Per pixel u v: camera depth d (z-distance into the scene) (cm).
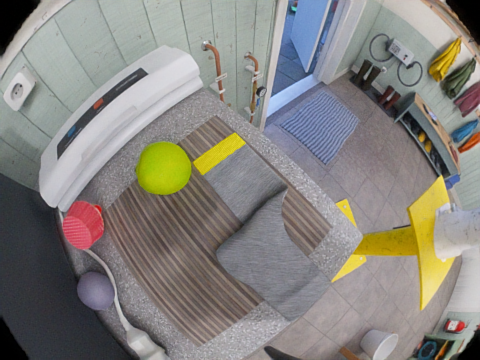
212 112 27.3
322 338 83.7
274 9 40.8
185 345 16.3
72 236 14.9
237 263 19.9
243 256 20.0
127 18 18.5
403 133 142.0
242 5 33.8
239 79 67.2
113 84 22.2
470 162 70.0
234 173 23.5
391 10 55.2
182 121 26.7
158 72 21.7
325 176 121.3
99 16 12.7
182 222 21.6
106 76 27.2
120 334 15.5
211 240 21.0
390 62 116.1
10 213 7.1
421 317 73.5
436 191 30.3
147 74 21.4
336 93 151.4
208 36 39.0
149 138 25.7
